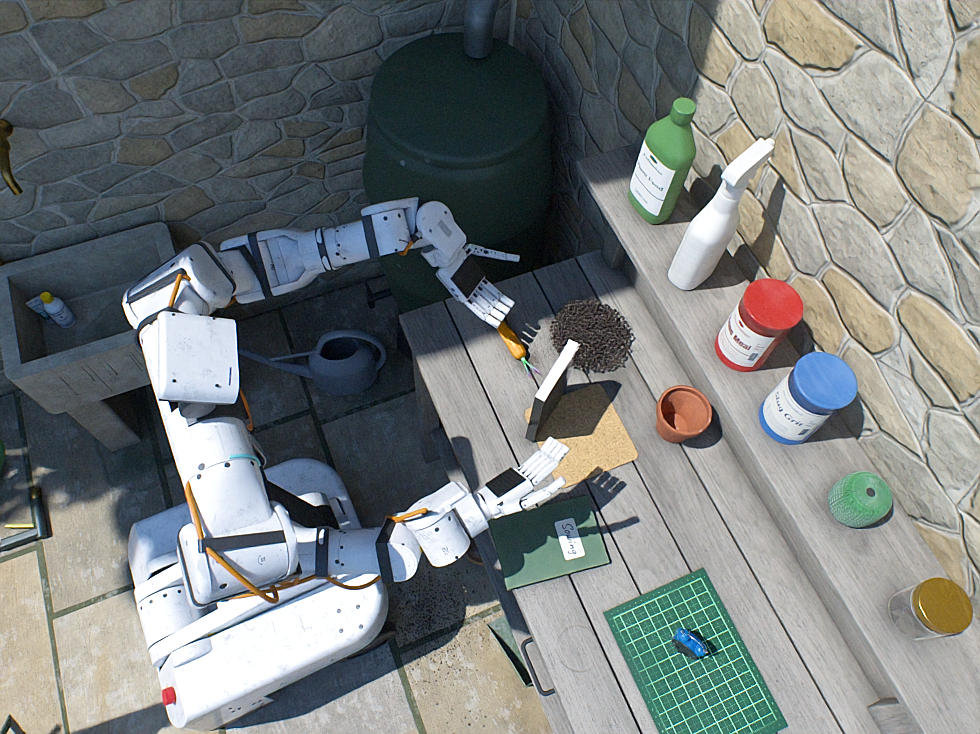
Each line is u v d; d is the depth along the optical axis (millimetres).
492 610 2236
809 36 1055
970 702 1038
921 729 1022
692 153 1250
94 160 1860
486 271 1958
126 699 2082
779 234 1261
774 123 1182
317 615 1848
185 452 1025
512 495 1262
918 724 1024
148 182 1984
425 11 1877
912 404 1103
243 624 1830
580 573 1451
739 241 1375
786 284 1169
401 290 2127
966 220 916
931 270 990
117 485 2359
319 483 2003
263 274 1438
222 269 1263
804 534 1139
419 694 2120
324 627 1835
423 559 2295
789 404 1124
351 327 2660
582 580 1445
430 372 1638
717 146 1342
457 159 1629
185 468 1021
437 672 2149
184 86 1785
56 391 1950
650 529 1497
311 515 1751
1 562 2238
